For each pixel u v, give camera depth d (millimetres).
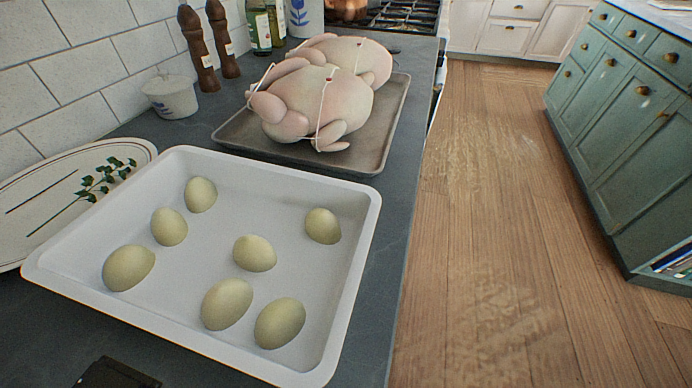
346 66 588
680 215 1084
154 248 352
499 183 1819
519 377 1033
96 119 535
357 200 363
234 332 280
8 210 393
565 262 1391
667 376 1038
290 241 361
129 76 580
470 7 3092
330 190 368
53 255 291
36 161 462
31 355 269
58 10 443
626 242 1292
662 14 1380
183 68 702
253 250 312
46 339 279
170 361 266
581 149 1758
